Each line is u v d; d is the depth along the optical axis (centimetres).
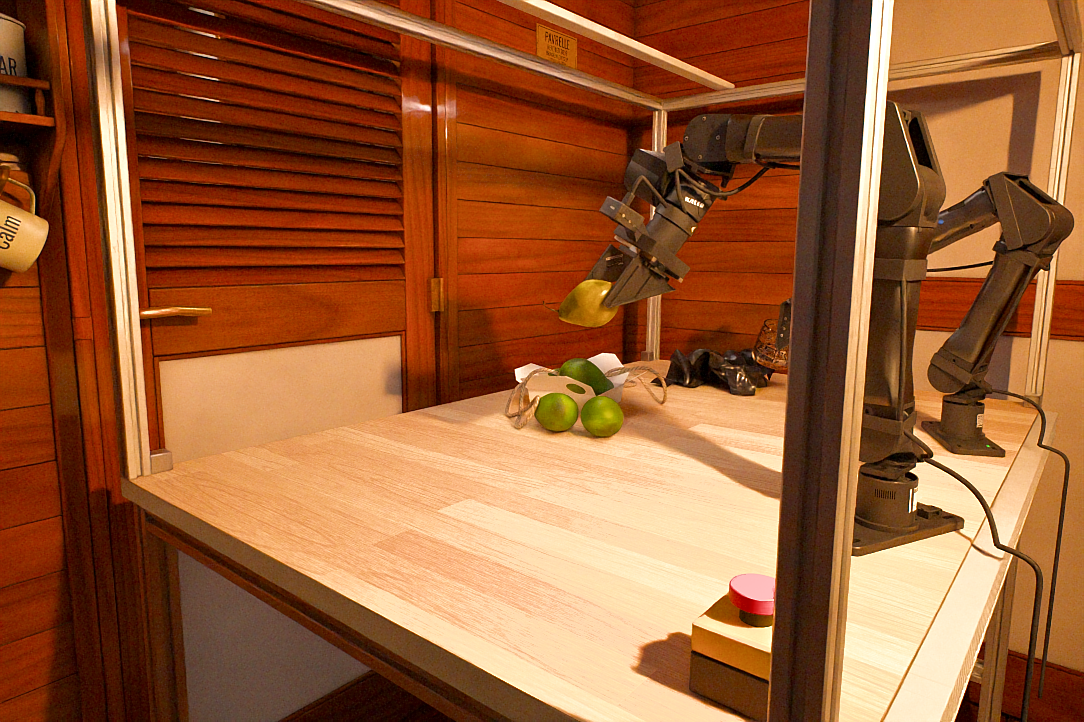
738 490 92.3
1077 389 156.2
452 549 73.4
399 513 83.4
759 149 83.2
